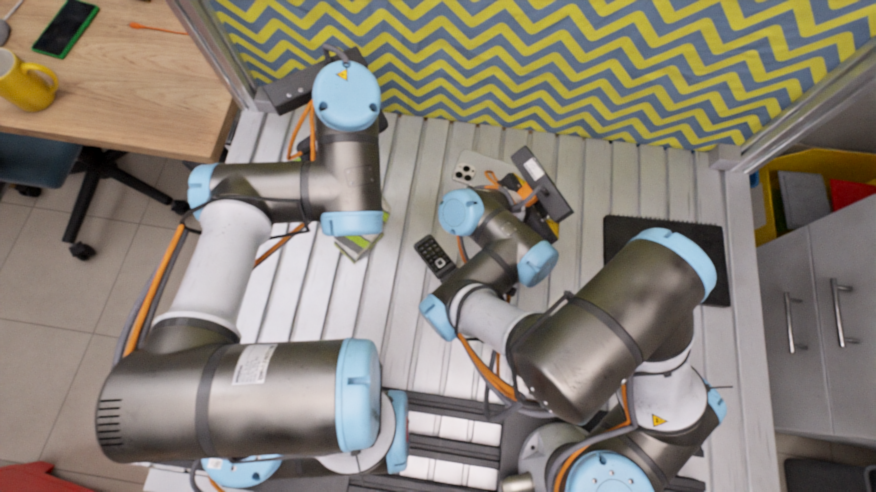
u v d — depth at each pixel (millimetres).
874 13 558
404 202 831
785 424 1240
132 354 303
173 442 278
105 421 275
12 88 849
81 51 965
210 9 693
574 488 463
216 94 932
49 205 1649
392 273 786
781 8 567
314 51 760
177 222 1630
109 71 949
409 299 770
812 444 1400
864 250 1084
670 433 465
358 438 284
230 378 284
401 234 810
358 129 426
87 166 1552
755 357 742
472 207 569
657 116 791
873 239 1066
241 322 756
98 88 934
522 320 396
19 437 1395
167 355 300
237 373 285
